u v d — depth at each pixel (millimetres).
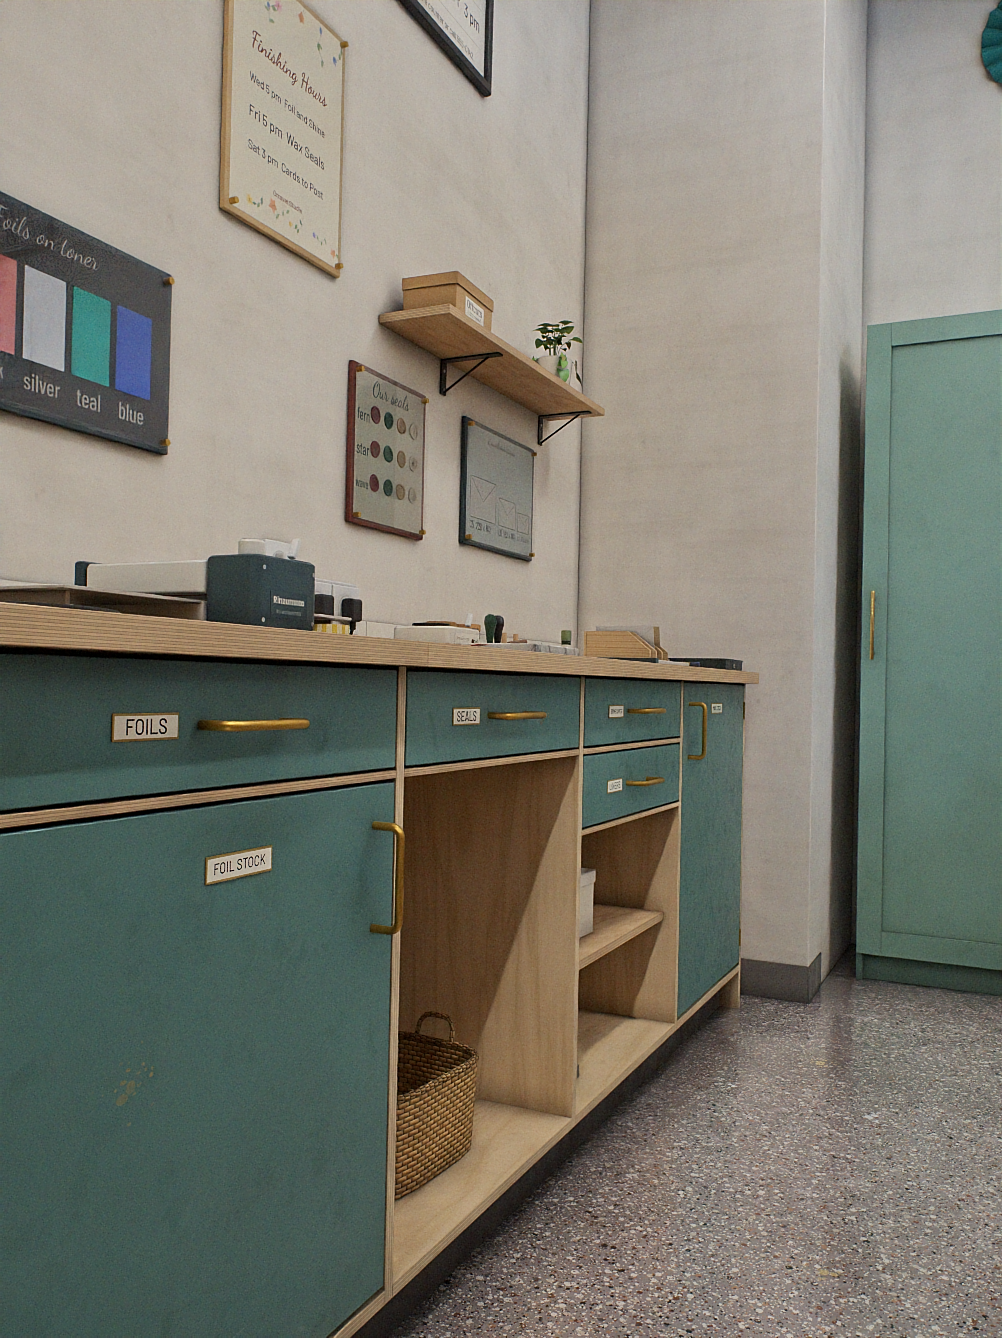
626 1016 2438
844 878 3562
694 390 3161
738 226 3114
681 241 3187
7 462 1462
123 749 923
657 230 3220
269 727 1036
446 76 2531
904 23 3707
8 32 1454
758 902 3051
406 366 2388
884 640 3220
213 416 1828
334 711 1203
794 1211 1787
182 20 1749
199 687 1007
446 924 1969
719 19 3151
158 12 1701
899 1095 2315
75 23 1555
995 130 3576
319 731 1178
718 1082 2369
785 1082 2377
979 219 3592
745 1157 1990
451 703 1447
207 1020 1023
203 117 1796
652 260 3225
